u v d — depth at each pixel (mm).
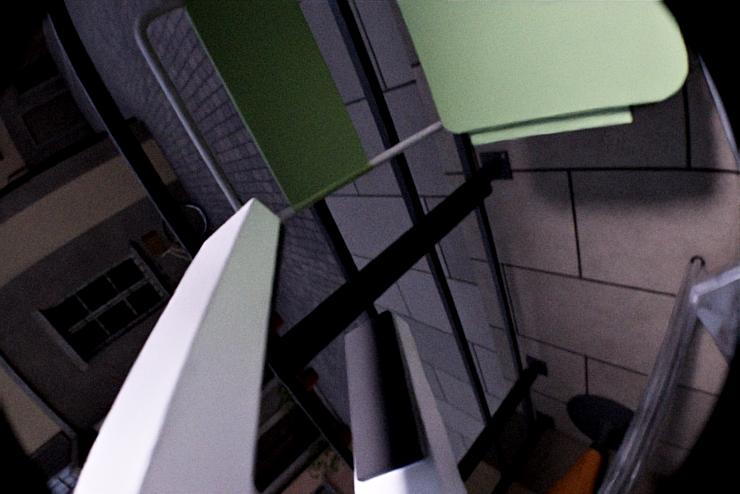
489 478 1646
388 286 857
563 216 1028
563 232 1059
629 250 923
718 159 628
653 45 318
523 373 1425
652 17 300
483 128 550
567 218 1021
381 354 70
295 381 727
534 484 1524
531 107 471
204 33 431
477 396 1225
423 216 900
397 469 54
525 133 517
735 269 601
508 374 1746
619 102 383
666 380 578
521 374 1413
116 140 475
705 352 875
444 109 581
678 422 1073
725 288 631
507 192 1132
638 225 865
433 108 1153
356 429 62
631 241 904
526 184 1062
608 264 999
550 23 387
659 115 687
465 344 1109
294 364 718
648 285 931
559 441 1645
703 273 742
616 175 841
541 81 439
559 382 1479
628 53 344
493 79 487
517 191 1102
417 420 58
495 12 427
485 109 526
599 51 366
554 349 1387
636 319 1020
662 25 297
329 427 802
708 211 704
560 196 998
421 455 52
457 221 993
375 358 70
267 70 477
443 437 59
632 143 768
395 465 53
